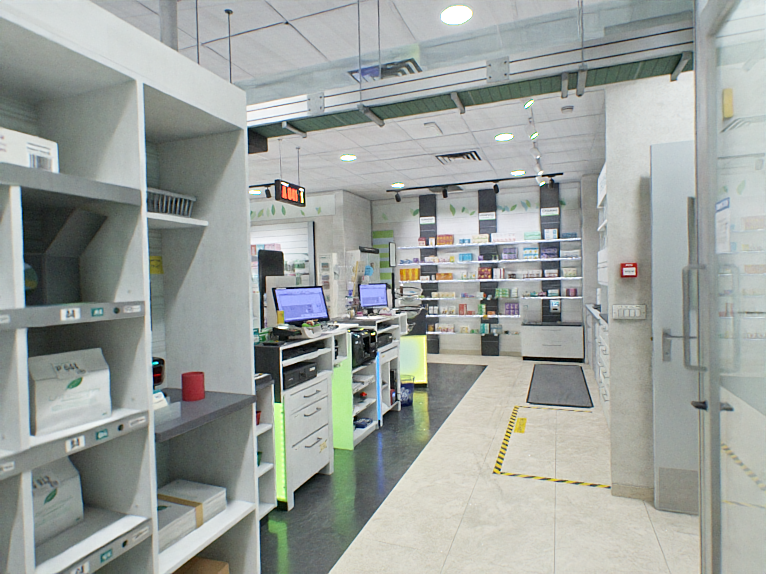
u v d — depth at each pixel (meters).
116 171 1.350
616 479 2.831
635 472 2.792
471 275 7.914
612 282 2.811
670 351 2.600
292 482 2.792
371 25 2.711
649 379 2.752
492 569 2.154
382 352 4.652
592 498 2.811
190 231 1.869
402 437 3.970
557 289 7.491
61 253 1.235
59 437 1.114
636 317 2.761
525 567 2.163
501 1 2.506
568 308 7.512
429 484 3.055
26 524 1.022
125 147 1.335
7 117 1.392
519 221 7.755
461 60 3.177
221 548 1.854
